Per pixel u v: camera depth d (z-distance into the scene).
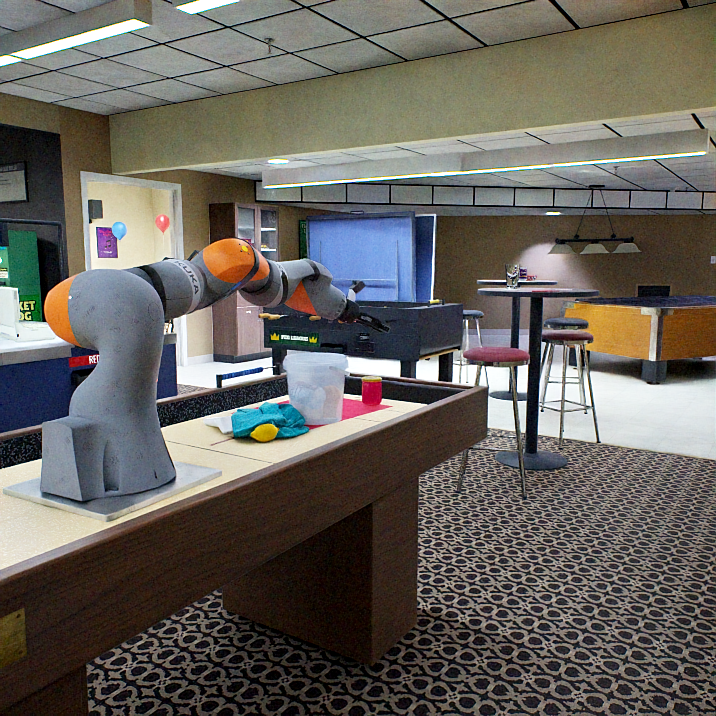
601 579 2.587
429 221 8.068
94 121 6.633
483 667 2.024
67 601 0.987
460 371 6.358
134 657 2.075
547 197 9.472
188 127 6.187
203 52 4.705
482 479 3.768
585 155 5.851
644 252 11.034
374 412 2.132
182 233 7.658
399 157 6.757
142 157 6.567
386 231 7.807
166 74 5.261
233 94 5.850
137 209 13.617
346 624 1.991
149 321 1.333
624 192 9.708
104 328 1.302
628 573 2.639
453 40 4.439
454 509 3.309
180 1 3.528
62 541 1.147
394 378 2.480
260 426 1.764
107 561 1.040
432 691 1.911
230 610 2.258
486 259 11.179
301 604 2.079
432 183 8.957
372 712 1.822
